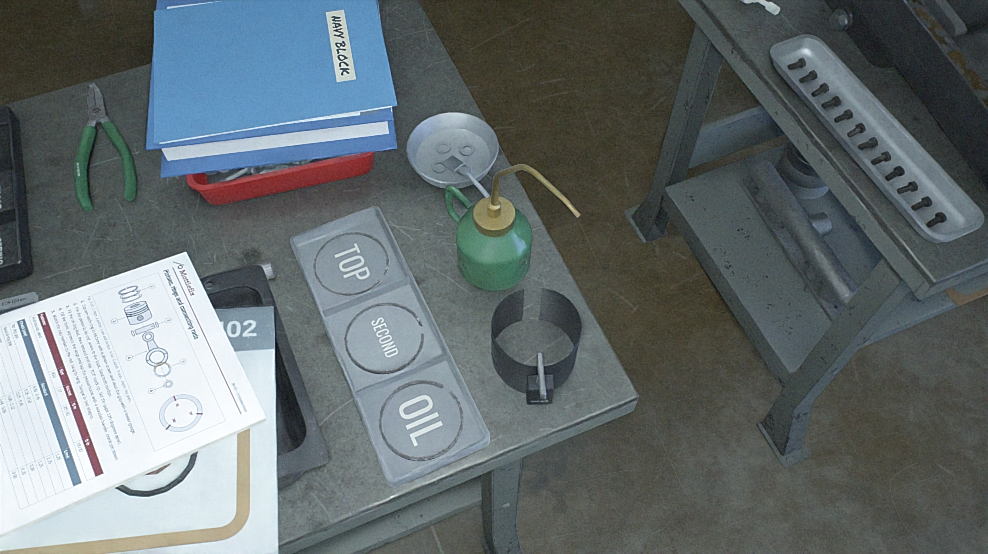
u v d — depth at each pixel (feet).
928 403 5.910
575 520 5.484
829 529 5.446
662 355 6.118
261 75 3.358
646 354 6.123
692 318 6.281
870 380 6.006
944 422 5.834
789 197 5.537
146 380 2.547
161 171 3.328
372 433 2.902
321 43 3.453
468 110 3.725
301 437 2.759
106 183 3.515
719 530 5.446
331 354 3.087
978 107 3.307
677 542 5.406
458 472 2.859
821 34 3.973
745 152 7.134
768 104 3.878
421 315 3.156
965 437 5.775
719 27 4.041
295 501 2.797
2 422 2.405
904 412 5.875
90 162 3.576
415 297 3.196
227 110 3.258
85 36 7.922
